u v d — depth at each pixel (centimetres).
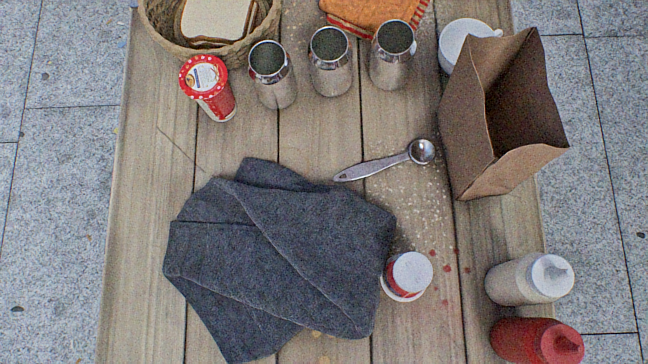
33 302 159.4
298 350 68.8
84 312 157.9
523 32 57.2
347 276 67.3
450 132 67.1
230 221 72.0
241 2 80.9
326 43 74.8
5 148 174.9
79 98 179.2
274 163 75.1
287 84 71.8
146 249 73.5
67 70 182.6
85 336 155.8
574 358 50.9
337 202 68.5
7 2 192.2
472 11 82.5
